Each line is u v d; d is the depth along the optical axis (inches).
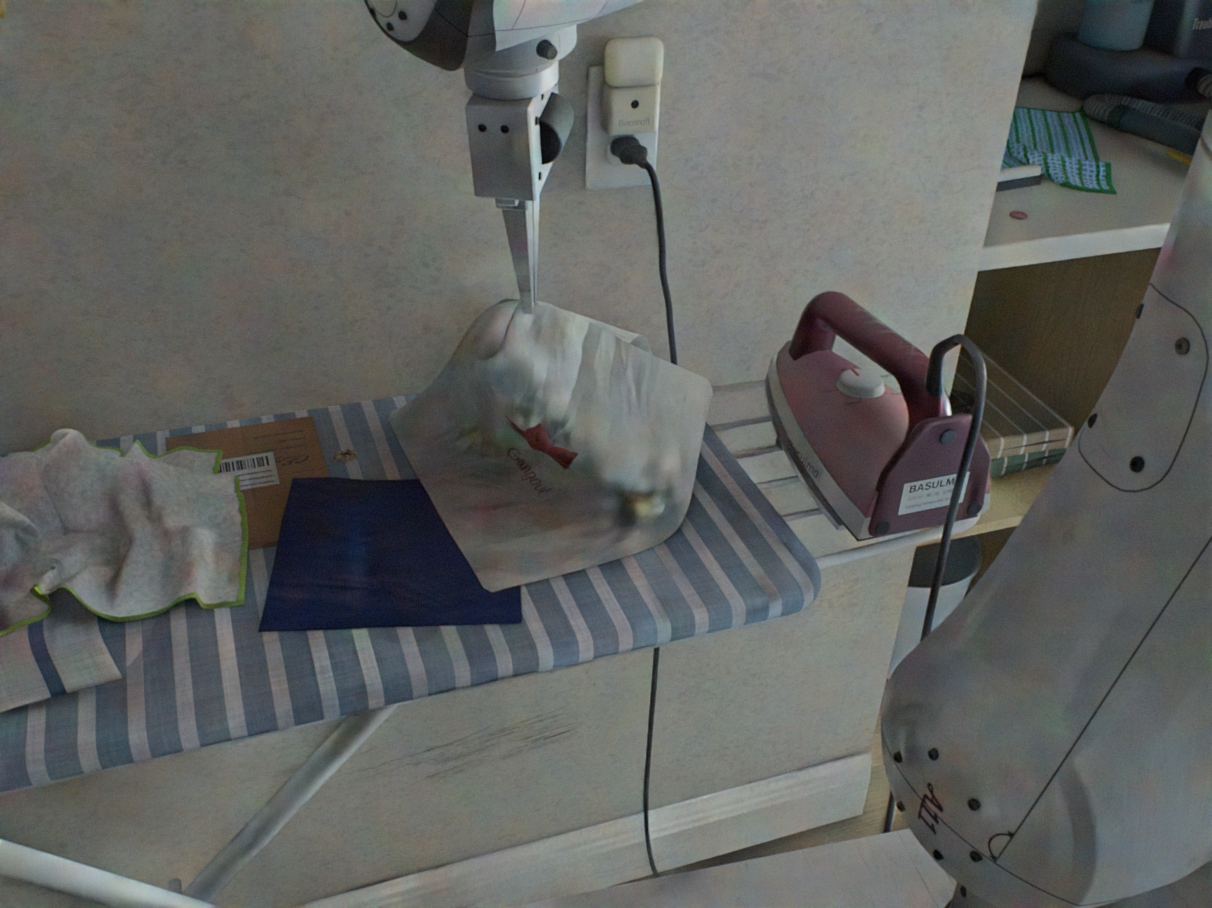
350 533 36.27
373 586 34.34
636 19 40.68
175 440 40.24
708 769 64.61
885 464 36.39
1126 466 14.21
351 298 42.59
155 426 42.63
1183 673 13.59
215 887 44.05
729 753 64.49
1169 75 72.66
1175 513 13.63
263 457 39.56
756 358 50.45
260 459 39.45
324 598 33.85
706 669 60.12
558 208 43.49
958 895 20.67
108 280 39.26
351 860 58.63
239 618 33.09
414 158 40.62
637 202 44.48
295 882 58.08
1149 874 14.33
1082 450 15.16
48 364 40.08
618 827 64.21
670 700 60.44
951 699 14.67
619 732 60.41
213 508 36.40
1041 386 76.76
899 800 15.65
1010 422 70.96
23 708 29.98
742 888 29.18
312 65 37.83
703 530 37.27
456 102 40.08
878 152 46.99
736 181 45.47
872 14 43.66
